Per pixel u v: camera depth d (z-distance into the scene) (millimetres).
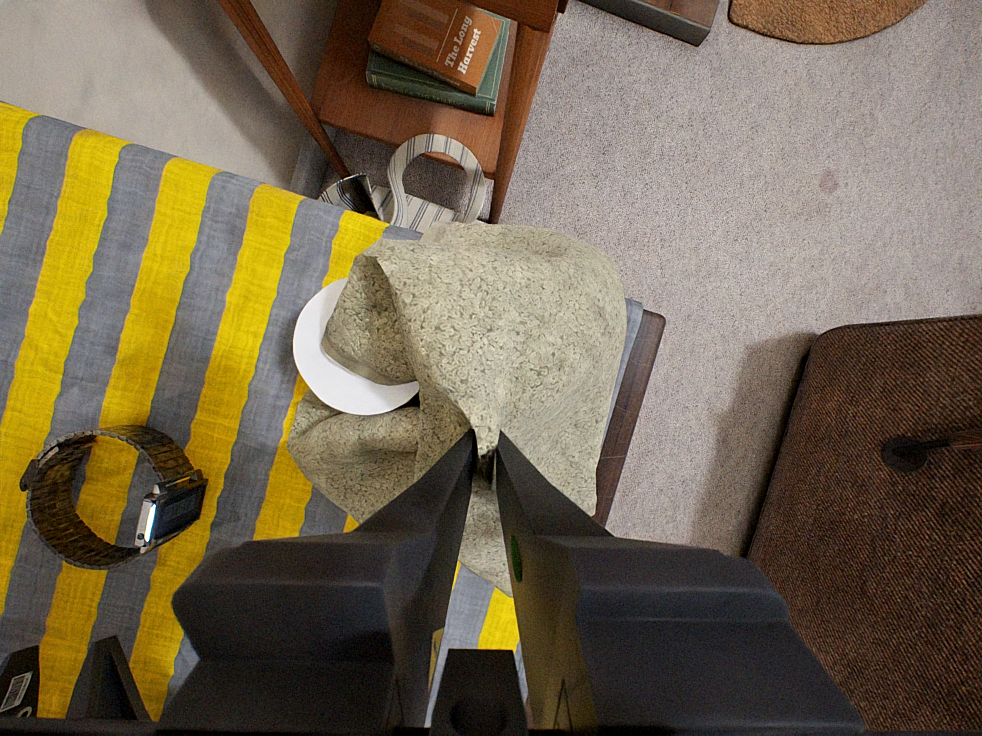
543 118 763
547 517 73
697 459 819
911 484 534
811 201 816
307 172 668
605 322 151
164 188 194
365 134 562
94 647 155
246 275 200
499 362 118
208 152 460
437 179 751
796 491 700
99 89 326
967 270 853
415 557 58
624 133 777
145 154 193
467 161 572
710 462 822
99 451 198
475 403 109
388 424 151
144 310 197
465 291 114
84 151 189
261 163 561
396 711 51
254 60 490
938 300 850
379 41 511
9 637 198
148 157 193
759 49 793
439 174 751
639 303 220
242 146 513
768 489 777
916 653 479
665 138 784
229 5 363
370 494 191
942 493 499
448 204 755
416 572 59
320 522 208
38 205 190
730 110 793
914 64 822
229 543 204
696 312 805
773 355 823
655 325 220
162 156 195
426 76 536
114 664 160
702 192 795
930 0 819
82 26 301
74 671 201
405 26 513
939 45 825
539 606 66
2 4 254
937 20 822
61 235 192
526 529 74
